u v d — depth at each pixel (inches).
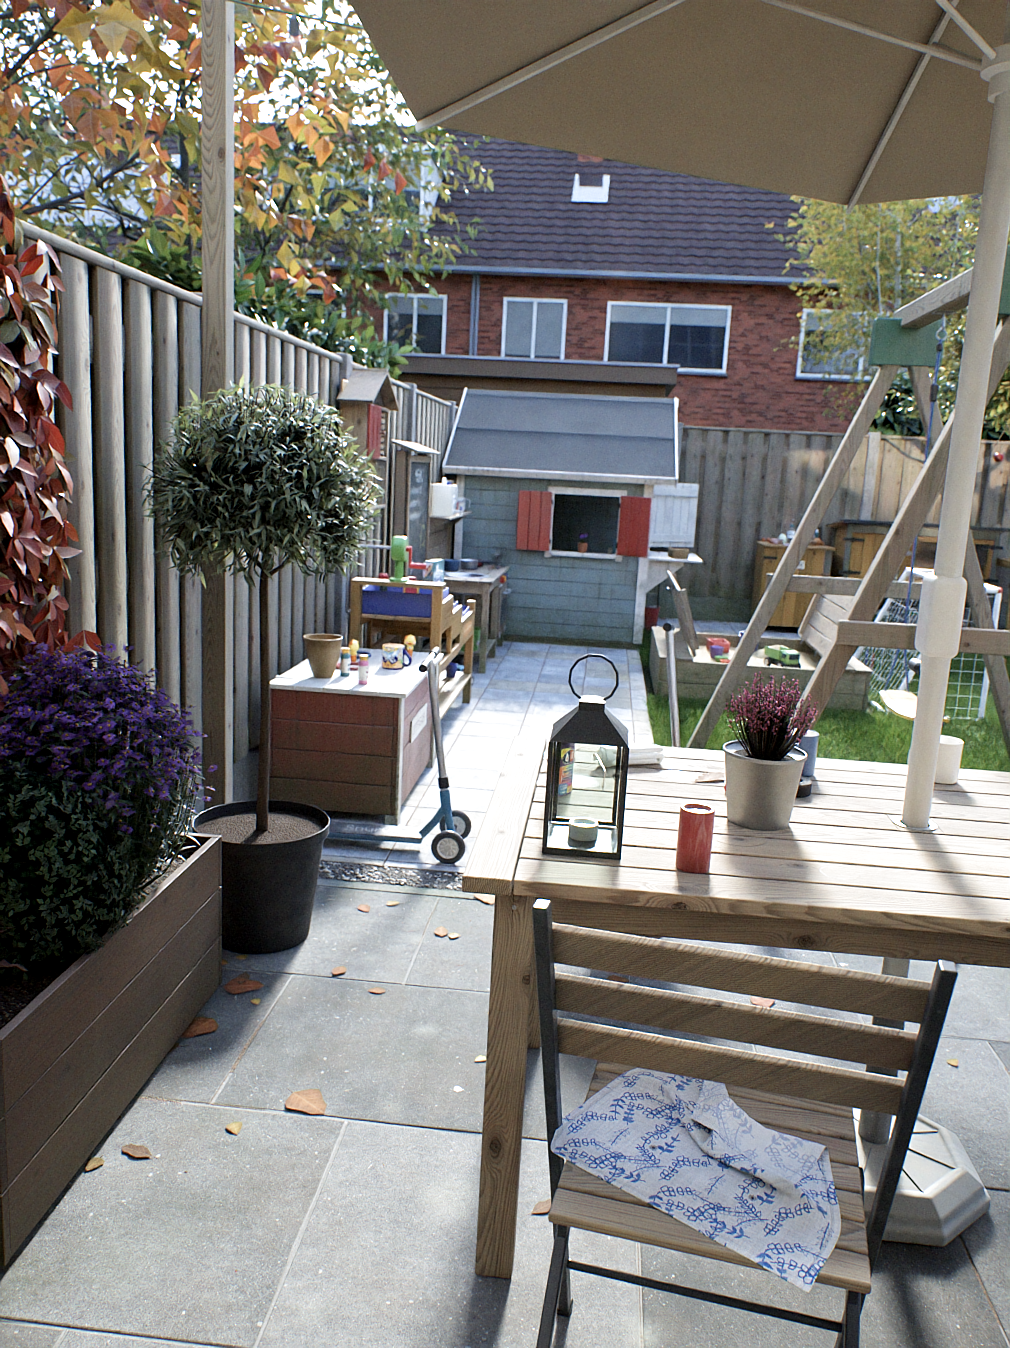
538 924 47.12
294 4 258.22
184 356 126.48
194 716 137.59
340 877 138.22
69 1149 76.89
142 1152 81.95
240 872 112.28
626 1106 60.02
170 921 92.82
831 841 73.82
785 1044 49.00
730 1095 62.01
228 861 112.18
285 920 115.52
